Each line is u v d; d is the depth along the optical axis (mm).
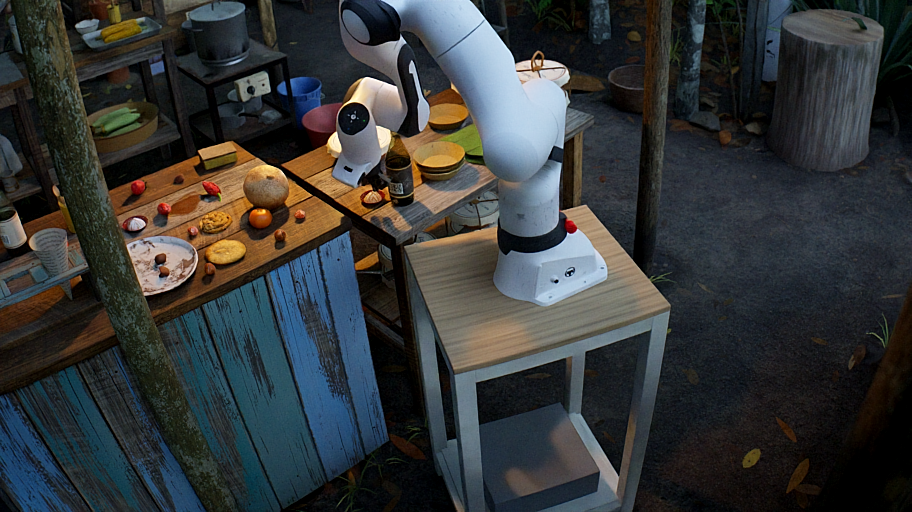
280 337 1446
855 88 2905
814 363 1914
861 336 1976
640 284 1280
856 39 2908
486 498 1438
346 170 1567
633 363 2069
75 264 1177
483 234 1485
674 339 2150
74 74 952
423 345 1507
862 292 2186
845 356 1908
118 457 1149
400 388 2040
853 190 2822
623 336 1200
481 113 1172
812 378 1853
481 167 1949
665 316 1216
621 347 2149
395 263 1746
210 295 1285
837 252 2438
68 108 935
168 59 3050
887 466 323
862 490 340
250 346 1377
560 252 1267
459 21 1176
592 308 1229
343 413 1614
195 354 1276
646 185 2373
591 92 4074
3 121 3952
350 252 1548
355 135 1475
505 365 1136
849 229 2562
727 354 2039
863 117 2980
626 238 2738
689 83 3600
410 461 1746
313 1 6103
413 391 1899
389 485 1657
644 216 2410
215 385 1319
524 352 1137
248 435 1417
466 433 1163
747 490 1500
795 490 1457
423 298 1301
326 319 1526
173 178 1703
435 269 1377
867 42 2858
